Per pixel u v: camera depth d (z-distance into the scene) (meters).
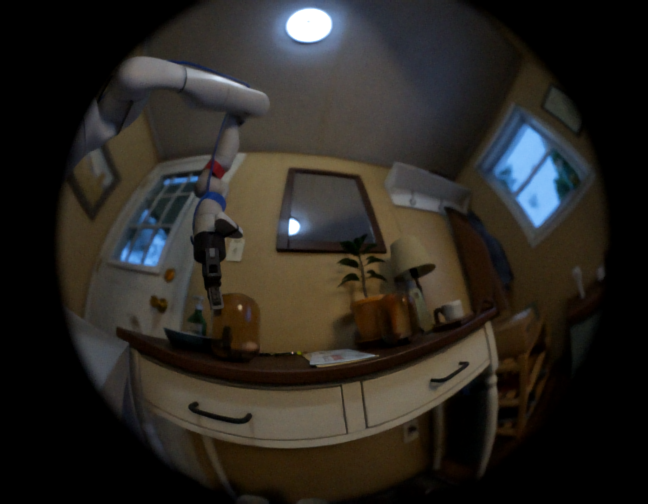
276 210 0.789
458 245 0.903
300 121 1.006
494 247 0.842
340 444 0.271
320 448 0.252
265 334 0.471
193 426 0.078
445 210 1.056
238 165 0.940
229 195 0.783
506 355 0.349
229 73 0.555
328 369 0.188
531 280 0.622
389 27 0.370
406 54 0.544
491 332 0.280
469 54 0.358
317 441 0.126
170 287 0.442
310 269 0.650
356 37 0.471
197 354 0.183
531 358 0.306
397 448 0.254
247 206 0.765
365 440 0.286
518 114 0.479
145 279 0.405
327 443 0.126
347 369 0.192
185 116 0.684
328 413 0.162
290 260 0.652
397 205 1.027
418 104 0.889
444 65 0.542
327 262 0.685
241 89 0.245
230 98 0.228
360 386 0.198
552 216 0.453
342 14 0.306
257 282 0.568
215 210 0.306
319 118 1.005
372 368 0.197
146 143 0.586
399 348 0.261
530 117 0.355
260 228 0.707
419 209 1.075
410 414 0.167
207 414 0.093
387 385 0.201
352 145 1.228
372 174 1.216
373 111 0.973
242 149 1.080
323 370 0.185
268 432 0.121
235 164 0.937
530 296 0.605
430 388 0.198
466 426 0.209
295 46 0.507
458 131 1.038
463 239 0.855
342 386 0.194
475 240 0.789
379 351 0.283
